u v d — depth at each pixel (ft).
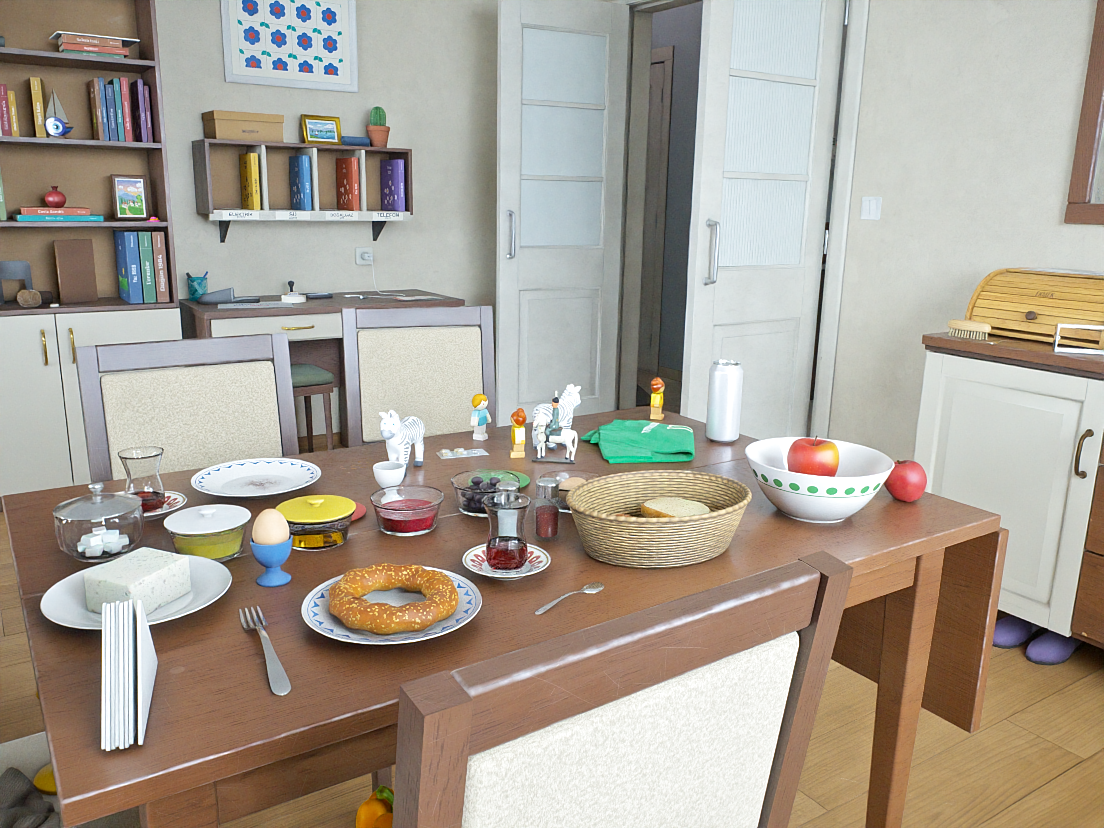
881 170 10.586
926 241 10.204
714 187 10.130
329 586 3.466
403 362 7.634
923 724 7.177
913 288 10.412
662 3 13.579
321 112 13.567
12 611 8.767
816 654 2.463
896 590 4.542
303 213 12.957
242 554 3.907
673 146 19.756
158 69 11.298
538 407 5.527
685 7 18.956
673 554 3.808
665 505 4.106
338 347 14.330
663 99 19.792
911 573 4.582
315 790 2.925
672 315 20.427
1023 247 9.290
